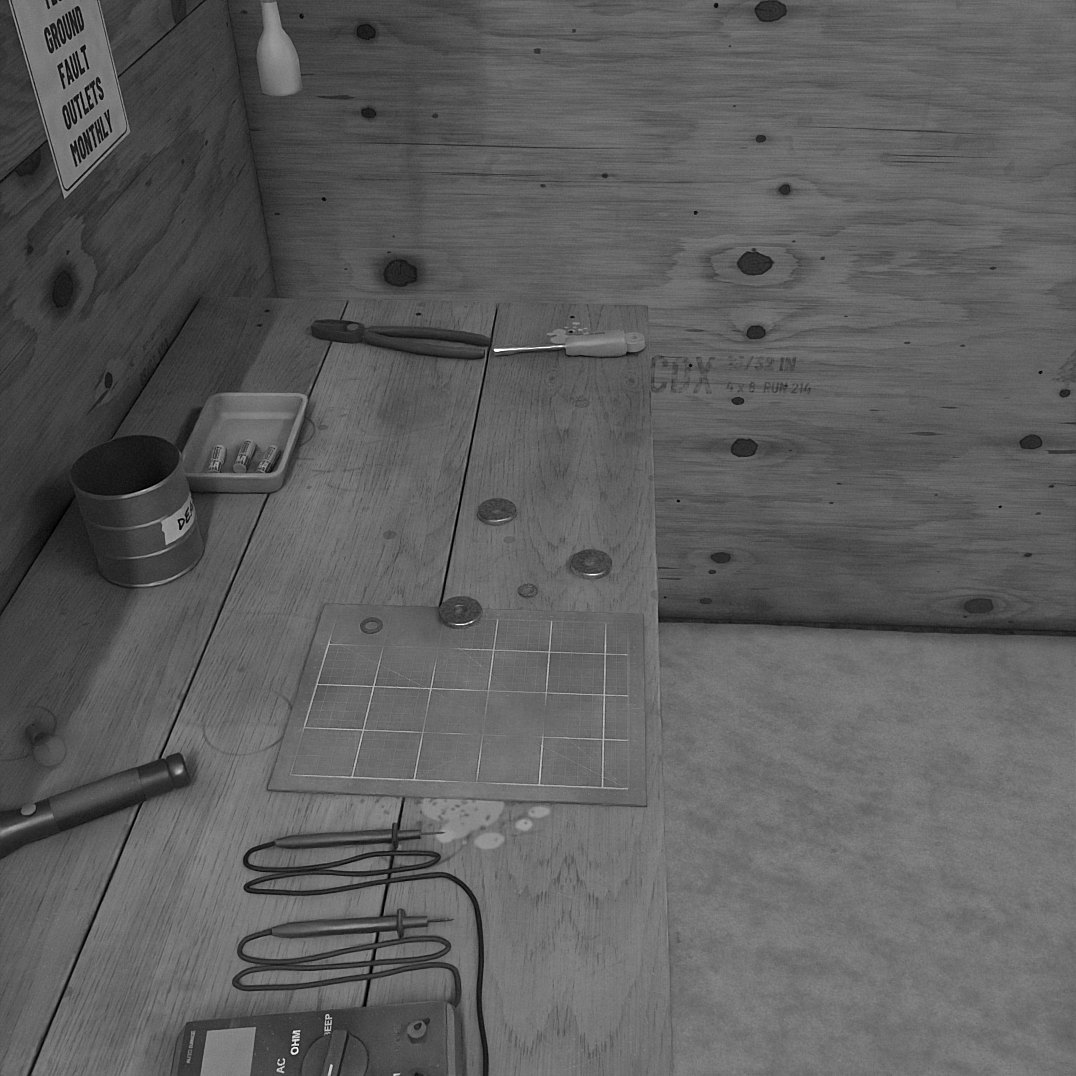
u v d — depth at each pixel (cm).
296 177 181.2
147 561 107.2
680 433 207.6
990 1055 164.4
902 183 176.2
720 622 235.9
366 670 99.8
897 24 161.9
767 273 186.9
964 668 225.3
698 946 178.3
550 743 93.1
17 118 107.7
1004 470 208.6
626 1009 75.5
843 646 230.4
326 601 107.5
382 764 91.5
